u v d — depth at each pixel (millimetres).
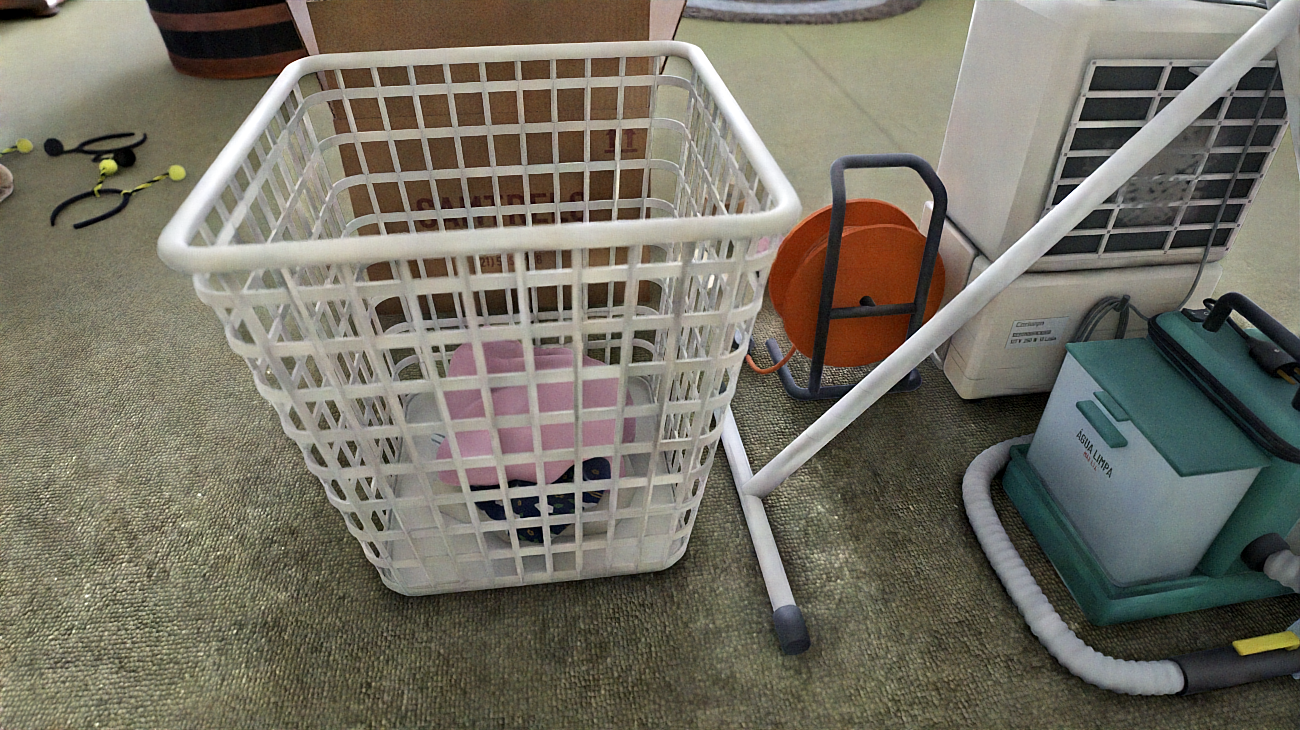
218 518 841
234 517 843
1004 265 715
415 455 618
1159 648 725
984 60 847
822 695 691
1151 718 670
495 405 797
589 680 700
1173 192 808
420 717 669
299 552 808
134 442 933
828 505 870
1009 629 744
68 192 1483
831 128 1762
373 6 880
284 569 790
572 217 1092
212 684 687
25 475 884
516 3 896
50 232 1353
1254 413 656
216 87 1967
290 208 693
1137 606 723
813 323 979
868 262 935
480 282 512
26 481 877
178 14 1903
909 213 1435
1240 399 670
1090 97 730
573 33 929
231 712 667
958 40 2372
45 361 1057
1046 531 802
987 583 787
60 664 696
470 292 515
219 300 493
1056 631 711
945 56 2232
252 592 767
